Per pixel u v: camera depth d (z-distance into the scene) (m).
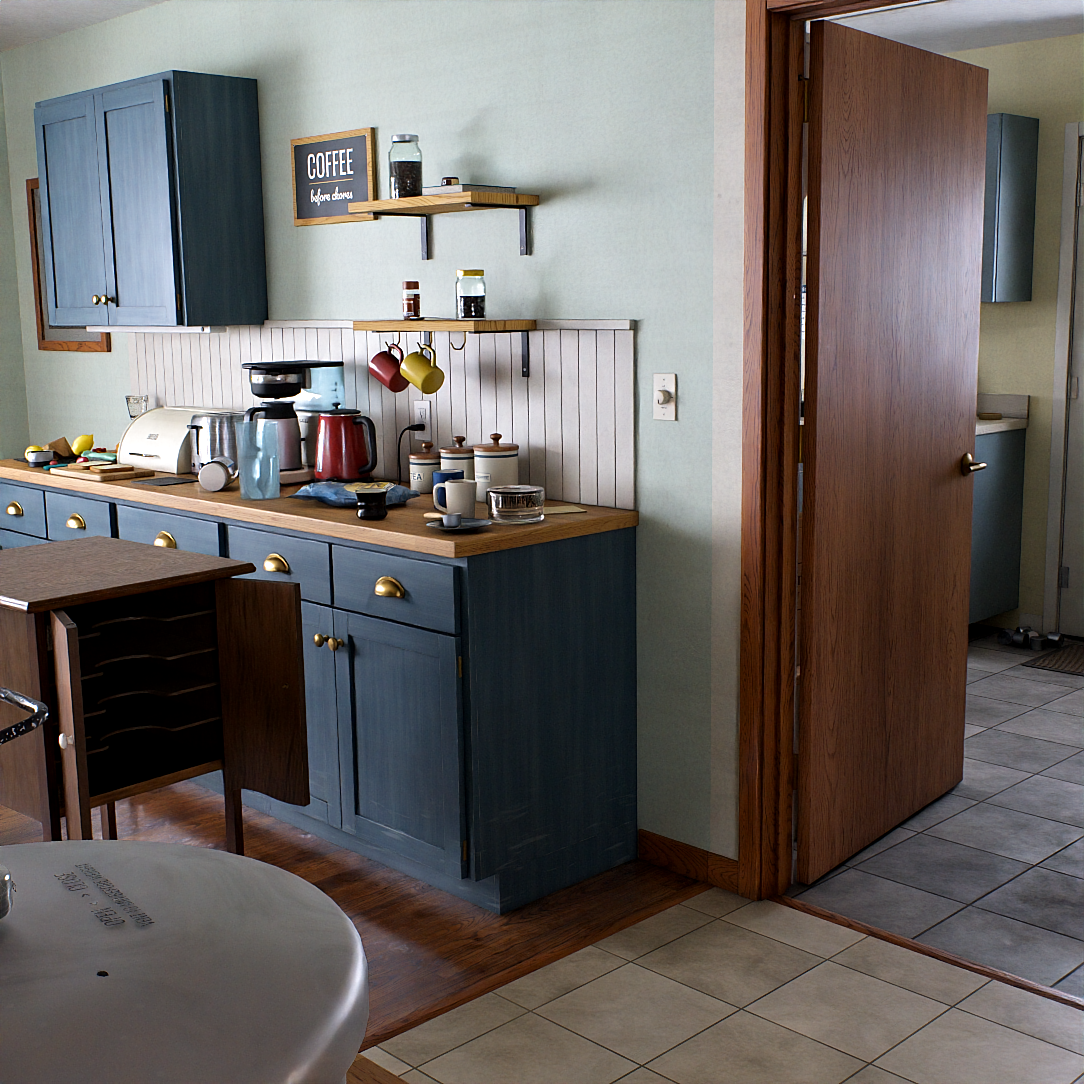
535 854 3.436
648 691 3.607
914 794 3.949
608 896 3.470
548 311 3.685
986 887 3.489
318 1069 0.544
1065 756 4.466
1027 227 5.807
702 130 3.257
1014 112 5.849
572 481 3.689
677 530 3.468
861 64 3.301
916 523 3.787
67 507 4.493
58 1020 0.525
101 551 3.247
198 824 3.992
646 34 3.337
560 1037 2.810
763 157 3.129
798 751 3.770
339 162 4.195
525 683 3.347
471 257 3.867
